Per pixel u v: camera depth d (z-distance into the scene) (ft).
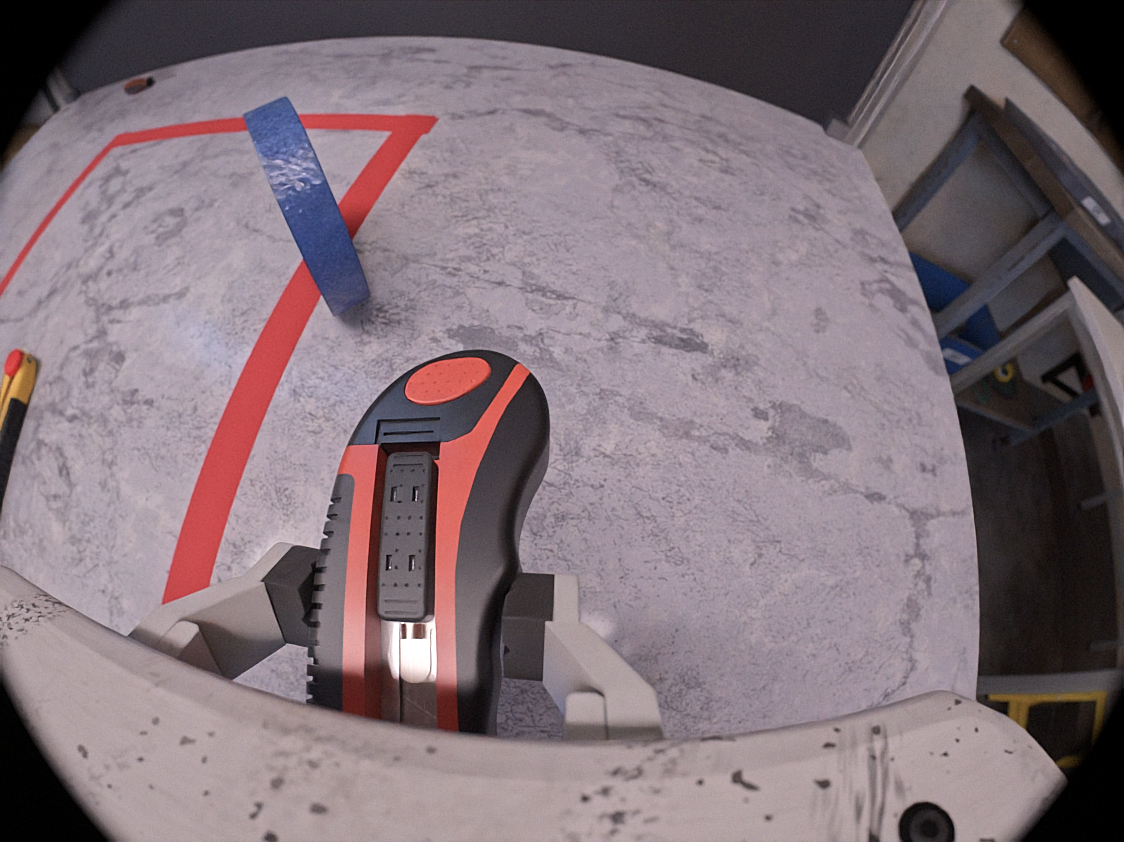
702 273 1.006
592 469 0.778
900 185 3.010
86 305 0.771
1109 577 3.495
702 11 1.229
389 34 1.443
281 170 0.490
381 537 0.278
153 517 0.622
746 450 0.830
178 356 0.757
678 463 0.802
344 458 0.301
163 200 0.943
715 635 0.683
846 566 0.756
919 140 2.555
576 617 0.251
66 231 0.867
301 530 0.668
